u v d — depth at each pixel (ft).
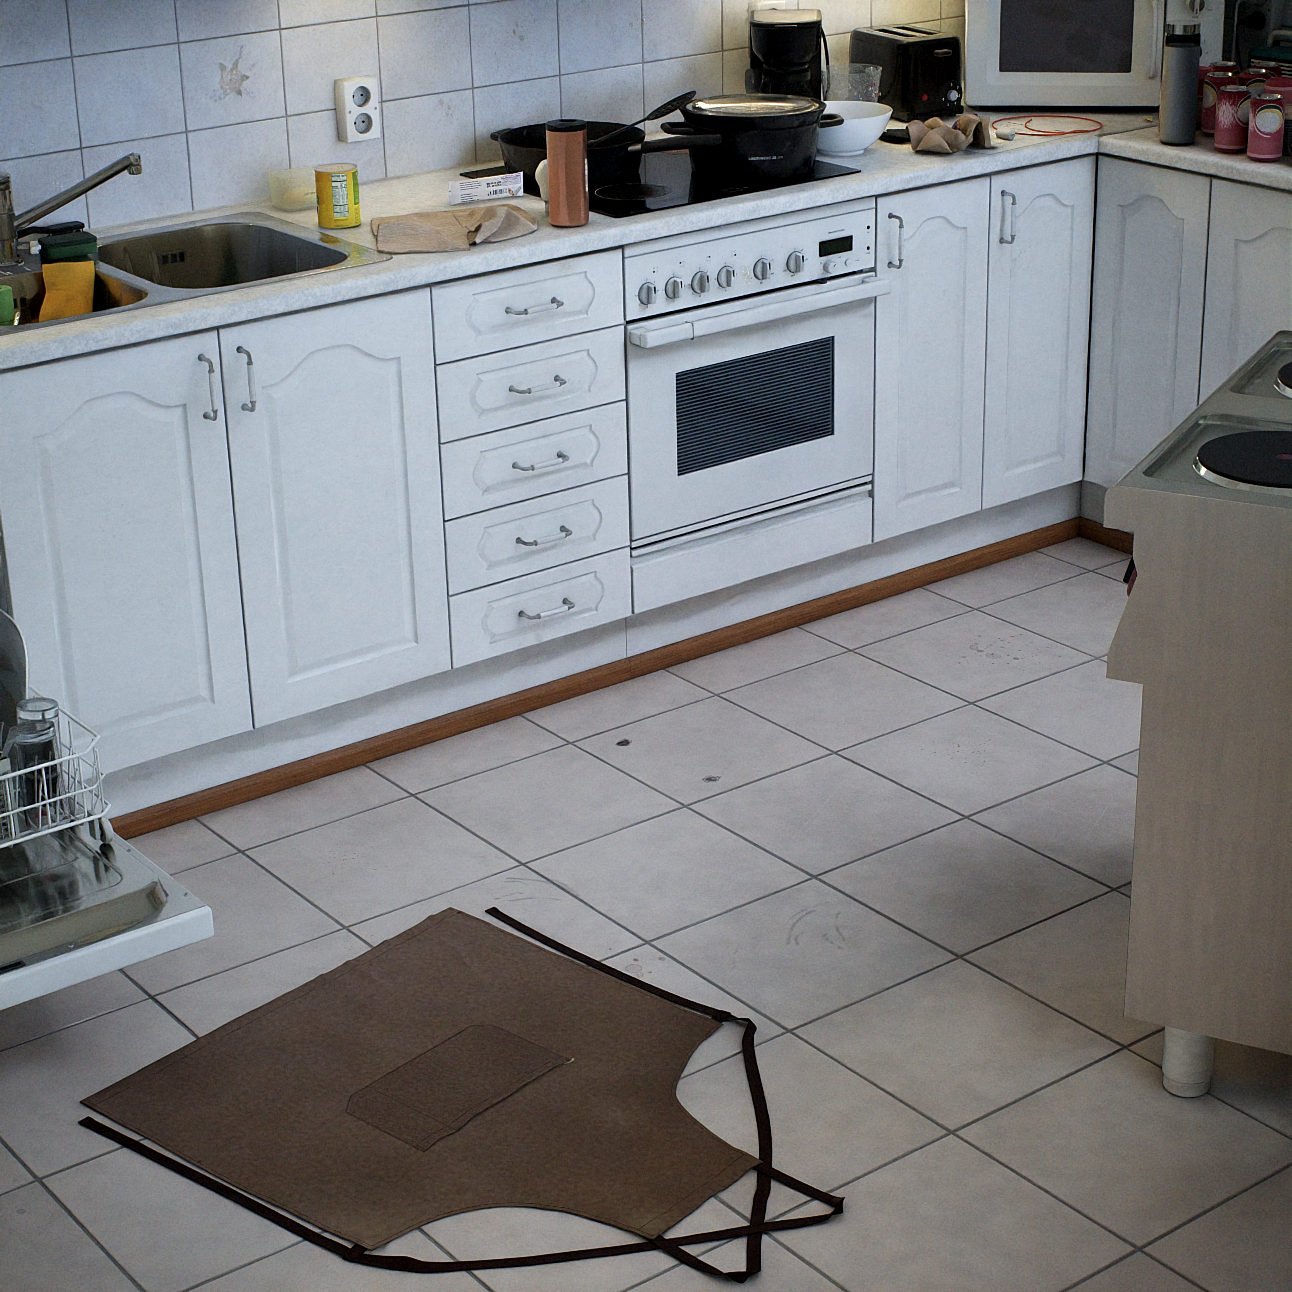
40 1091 11.449
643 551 15.233
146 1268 10.189
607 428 14.774
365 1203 10.572
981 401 16.635
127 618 13.185
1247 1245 10.153
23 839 11.609
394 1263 10.150
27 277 13.627
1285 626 10.092
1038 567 17.388
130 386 12.796
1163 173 16.194
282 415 13.397
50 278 13.579
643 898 13.050
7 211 13.641
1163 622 10.341
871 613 16.666
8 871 11.756
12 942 11.176
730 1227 10.369
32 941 11.222
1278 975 10.659
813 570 16.471
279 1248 10.300
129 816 13.798
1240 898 10.617
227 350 13.078
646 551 15.248
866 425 16.046
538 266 14.129
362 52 15.279
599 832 13.767
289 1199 10.605
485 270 13.800
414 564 14.214
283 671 13.885
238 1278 10.116
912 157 15.924
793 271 15.263
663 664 15.859
